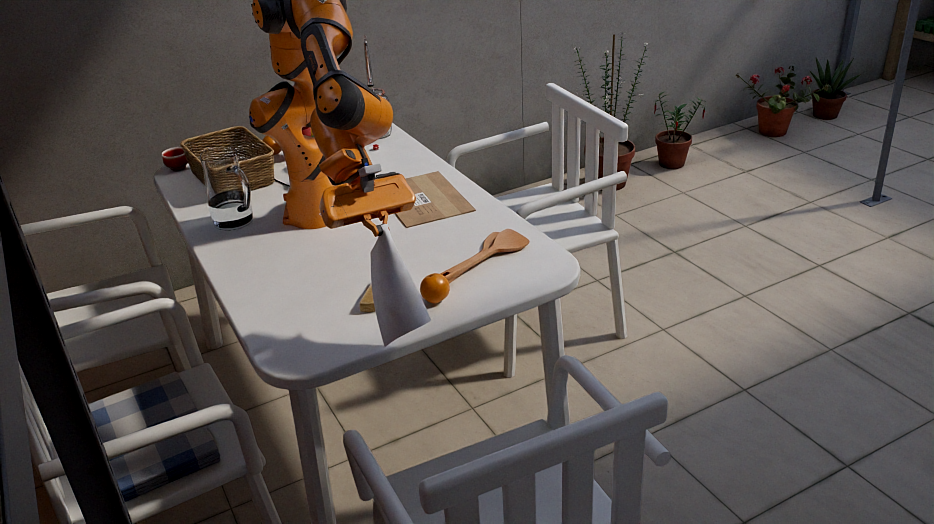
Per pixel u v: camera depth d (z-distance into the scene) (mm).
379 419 2691
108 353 2354
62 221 2589
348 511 2366
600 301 3204
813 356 2851
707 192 3941
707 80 4406
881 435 2515
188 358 2277
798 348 2893
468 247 2181
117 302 2582
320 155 2244
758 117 4467
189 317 3262
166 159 2676
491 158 3934
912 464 2410
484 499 1814
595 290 3272
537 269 2069
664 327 3038
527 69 3815
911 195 3805
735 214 3742
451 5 3489
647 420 1482
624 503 1583
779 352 2879
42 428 1954
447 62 3596
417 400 2762
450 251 2168
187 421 1757
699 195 3919
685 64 4280
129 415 2058
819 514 2271
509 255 2134
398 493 1842
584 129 4137
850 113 4671
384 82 3491
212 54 3099
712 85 4440
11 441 314
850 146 4296
